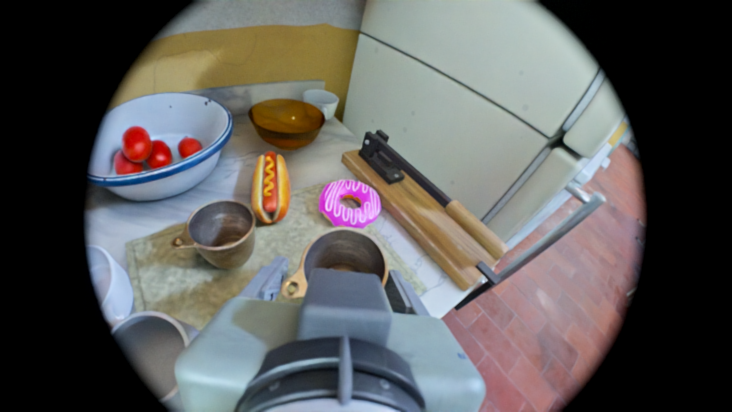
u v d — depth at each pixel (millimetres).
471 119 419
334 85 668
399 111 542
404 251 392
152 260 283
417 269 374
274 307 108
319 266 260
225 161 439
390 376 71
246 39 456
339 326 79
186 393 67
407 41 458
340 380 59
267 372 68
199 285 280
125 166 327
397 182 467
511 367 1129
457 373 83
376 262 241
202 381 67
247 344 81
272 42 491
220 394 68
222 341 80
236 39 444
